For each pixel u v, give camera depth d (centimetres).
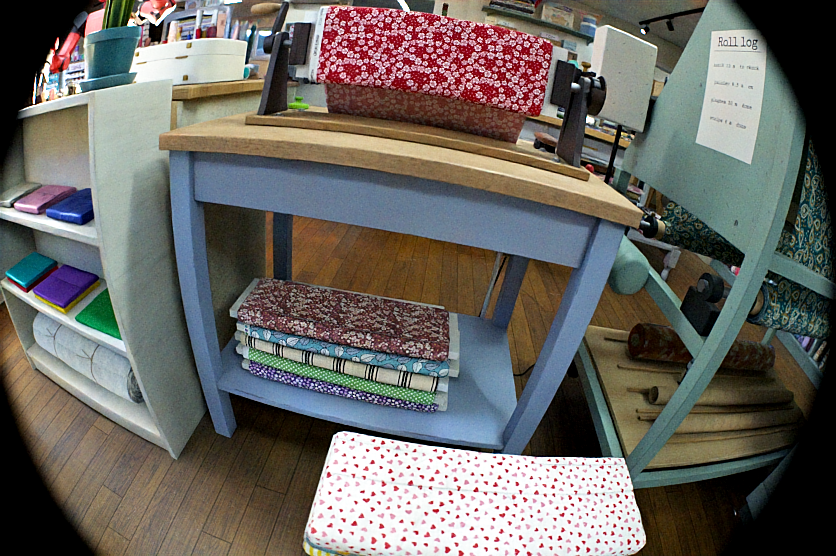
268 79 63.2
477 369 103.7
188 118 67.4
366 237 224.6
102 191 47.3
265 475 84.6
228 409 89.9
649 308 201.8
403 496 44.5
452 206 58.3
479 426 85.2
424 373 79.9
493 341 116.3
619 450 77.6
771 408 86.0
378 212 60.0
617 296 208.9
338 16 58.3
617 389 96.3
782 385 99.9
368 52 61.4
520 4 343.5
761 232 41.4
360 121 67.3
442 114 75.0
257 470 85.3
